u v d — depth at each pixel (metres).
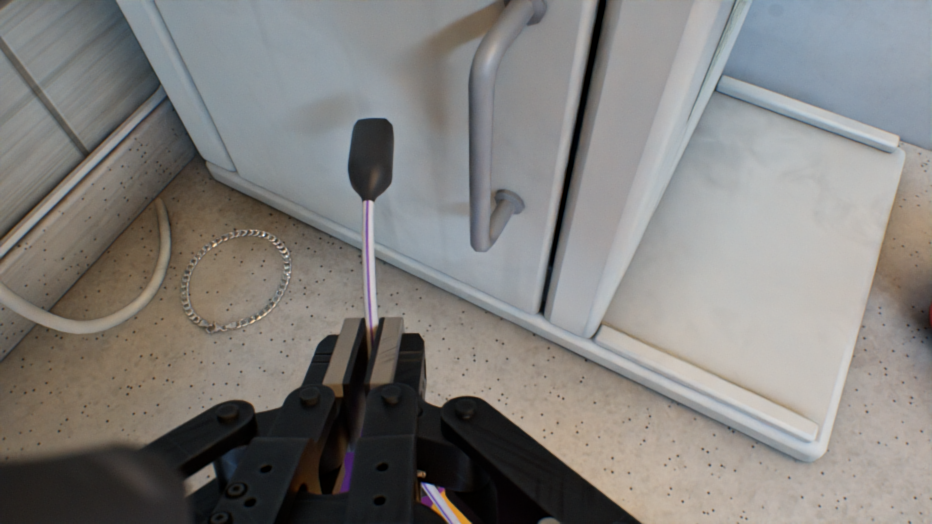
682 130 0.278
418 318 0.388
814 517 0.331
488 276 0.349
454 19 0.217
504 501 0.141
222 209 0.428
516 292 0.348
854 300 0.367
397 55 0.245
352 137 0.220
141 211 0.425
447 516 0.246
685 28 0.178
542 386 0.367
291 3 0.251
